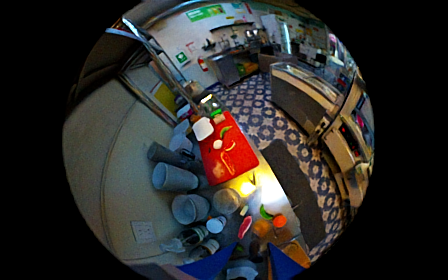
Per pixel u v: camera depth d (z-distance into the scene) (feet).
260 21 2.849
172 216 0.965
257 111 4.850
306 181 2.238
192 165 1.879
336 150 1.199
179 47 4.297
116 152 0.683
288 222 0.683
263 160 1.368
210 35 4.154
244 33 4.299
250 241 0.741
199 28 3.356
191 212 1.072
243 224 0.946
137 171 0.915
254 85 6.126
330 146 1.493
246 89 6.218
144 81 1.943
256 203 1.082
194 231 0.789
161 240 0.488
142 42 0.556
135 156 0.999
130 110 1.166
